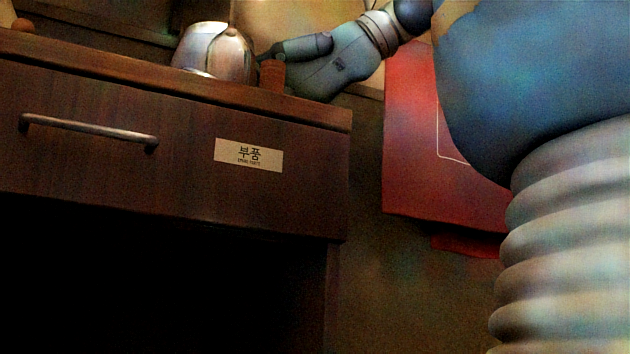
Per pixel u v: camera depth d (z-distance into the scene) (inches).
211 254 33.20
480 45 17.12
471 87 17.94
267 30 49.36
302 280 32.22
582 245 16.03
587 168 16.09
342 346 45.89
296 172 29.71
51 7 42.23
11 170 24.42
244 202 28.25
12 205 24.86
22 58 25.58
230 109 29.01
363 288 47.71
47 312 37.06
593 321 14.52
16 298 36.53
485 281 52.79
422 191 47.94
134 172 26.45
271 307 35.16
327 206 30.01
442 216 47.82
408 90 49.61
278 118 30.31
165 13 45.98
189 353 40.02
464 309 51.23
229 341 40.21
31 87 25.44
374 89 52.16
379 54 43.73
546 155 17.62
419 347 48.63
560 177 16.76
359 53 43.30
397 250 49.77
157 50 44.94
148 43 44.73
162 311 39.89
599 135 16.12
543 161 17.77
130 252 33.79
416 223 51.13
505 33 16.27
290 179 29.49
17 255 36.64
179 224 27.53
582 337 15.03
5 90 24.99
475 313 51.61
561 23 15.13
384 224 49.80
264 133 29.46
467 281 51.99
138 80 27.38
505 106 17.24
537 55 15.77
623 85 15.02
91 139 25.99
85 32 43.00
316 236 29.41
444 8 18.34
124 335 38.60
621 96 15.36
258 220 28.34
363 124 51.10
